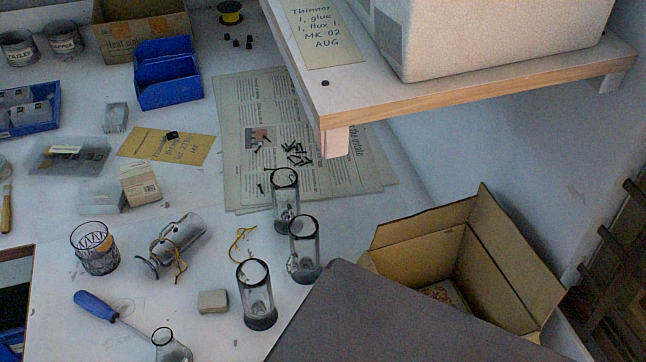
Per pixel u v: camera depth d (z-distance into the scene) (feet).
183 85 4.631
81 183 4.083
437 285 3.308
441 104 1.717
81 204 3.802
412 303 0.915
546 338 2.779
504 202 2.905
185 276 3.486
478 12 1.585
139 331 3.191
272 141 4.349
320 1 2.083
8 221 3.774
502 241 2.741
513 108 2.627
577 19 1.720
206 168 4.176
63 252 3.634
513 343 0.862
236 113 4.617
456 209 2.828
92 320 3.274
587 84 2.088
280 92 4.815
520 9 1.624
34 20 5.531
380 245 2.897
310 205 3.896
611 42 1.857
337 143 1.725
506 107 2.686
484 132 2.956
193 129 4.502
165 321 3.263
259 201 3.898
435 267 3.268
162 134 4.460
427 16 1.542
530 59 1.793
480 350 0.856
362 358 0.849
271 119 4.555
